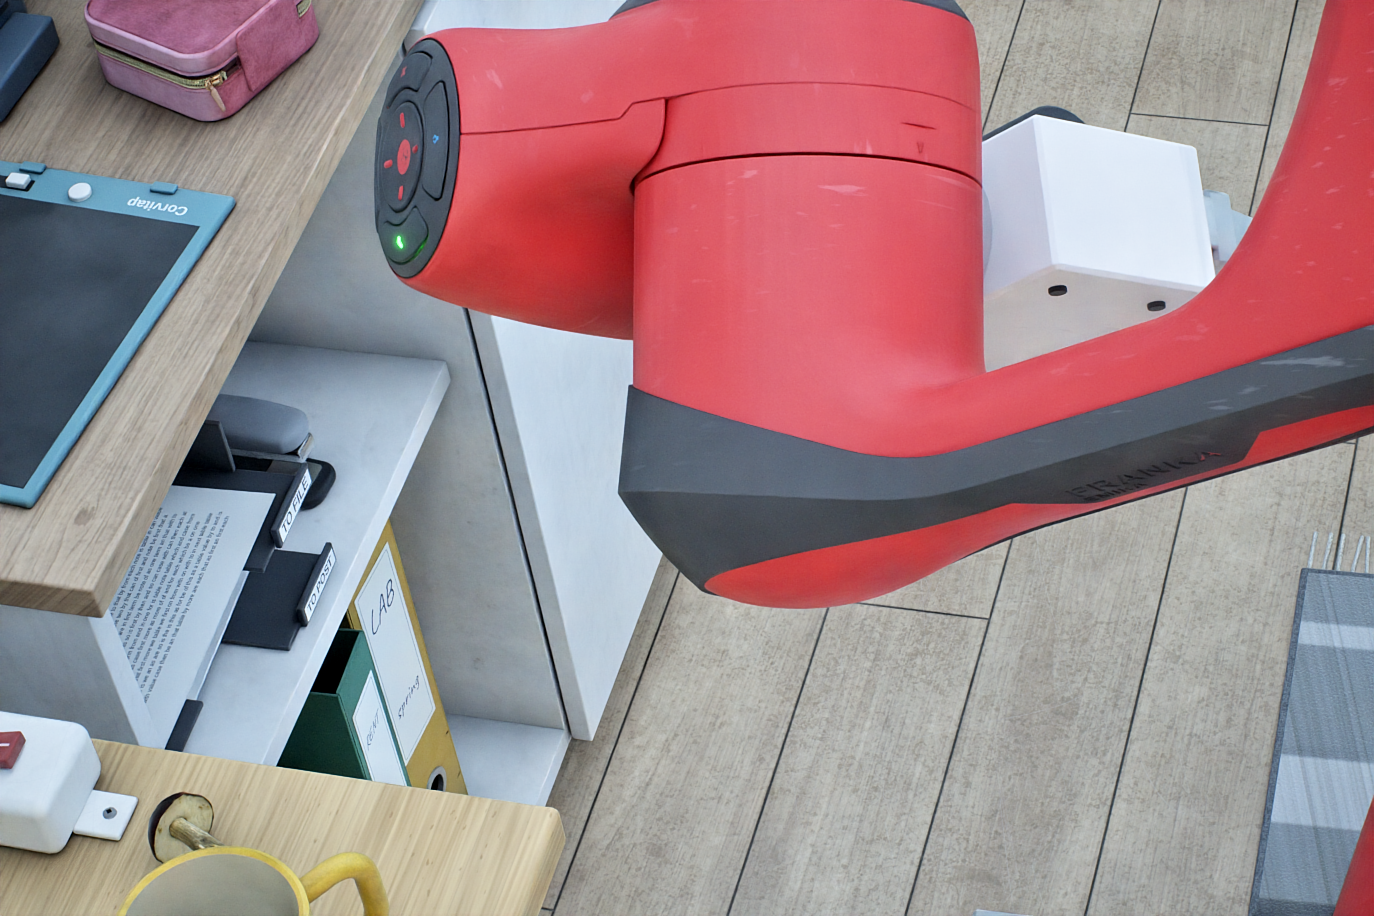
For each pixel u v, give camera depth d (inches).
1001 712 93.77
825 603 34.17
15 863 56.68
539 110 34.57
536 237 35.37
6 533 62.54
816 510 32.52
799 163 33.01
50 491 63.20
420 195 35.34
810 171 32.99
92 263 67.47
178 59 69.44
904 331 33.02
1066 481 31.47
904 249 33.14
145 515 63.06
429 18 74.03
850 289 32.87
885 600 97.39
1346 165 28.86
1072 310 40.50
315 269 80.59
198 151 70.06
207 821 56.28
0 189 69.66
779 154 33.16
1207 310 30.11
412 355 81.96
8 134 71.41
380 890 52.37
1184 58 113.37
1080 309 40.49
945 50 33.82
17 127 71.54
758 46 33.26
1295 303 29.42
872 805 92.01
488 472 84.52
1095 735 92.72
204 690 74.96
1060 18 115.80
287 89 71.18
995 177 39.79
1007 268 39.47
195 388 64.75
